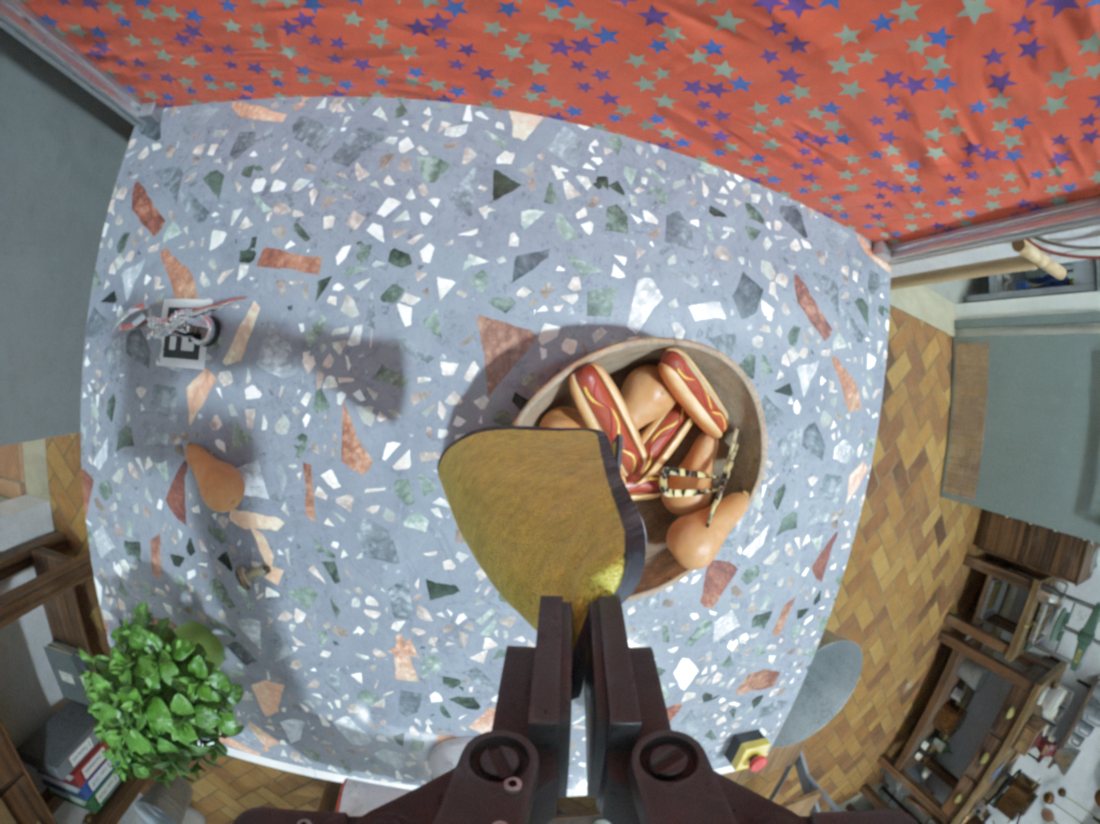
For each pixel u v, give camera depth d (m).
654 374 0.499
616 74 0.400
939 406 1.815
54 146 0.357
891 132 0.344
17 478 1.011
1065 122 0.186
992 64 0.184
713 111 0.432
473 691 0.600
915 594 1.970
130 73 0.293
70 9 0.164
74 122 0.381
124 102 0.327
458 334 0.537
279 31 0.302
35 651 0.873
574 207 0.542
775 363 0.623
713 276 0.588
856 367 0.657
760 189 0.586
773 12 0.246
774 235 0.599
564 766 0.064
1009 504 1.414
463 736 0.609
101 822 0.727
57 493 1.077
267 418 0.502
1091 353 0.972
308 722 0.558
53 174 0.375
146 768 0.288
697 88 0.395
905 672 2.094
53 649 0.879
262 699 0.539
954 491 1.781
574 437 0.251
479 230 0.525
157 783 1.181
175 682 0.347
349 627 0.554
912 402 1.758
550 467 0.204
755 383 0.620
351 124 0.469
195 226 0.443
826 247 0.620
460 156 0.506
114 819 0.785
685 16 0.283
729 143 0.495
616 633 0.082
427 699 0.589
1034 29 0.131
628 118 0.491
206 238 0.450
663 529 0.579
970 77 0.211
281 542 0.523
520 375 0.557
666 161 0.555
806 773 1.536
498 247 0.532
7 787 0.435
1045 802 1.124
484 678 0.601
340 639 0.554
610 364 0.489
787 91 0.351
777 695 0.725
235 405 0.491
